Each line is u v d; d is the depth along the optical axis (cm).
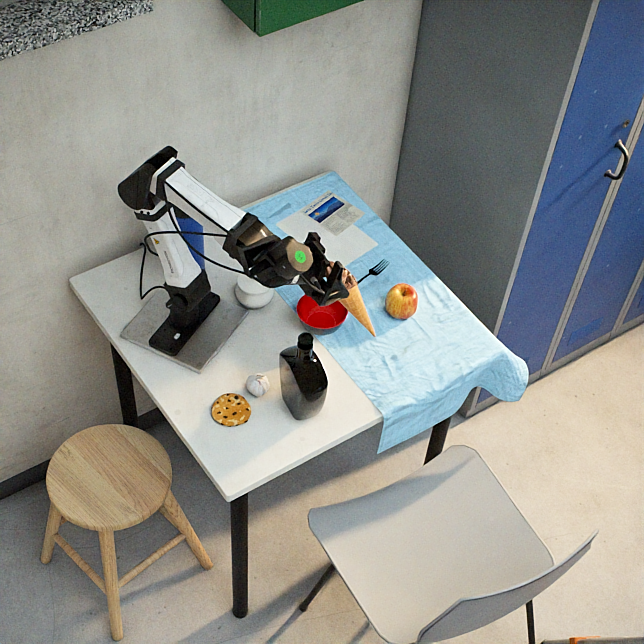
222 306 238.4
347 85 251.9
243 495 226.8
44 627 272.8
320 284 209.2
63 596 278.0
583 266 286.9
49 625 273.2
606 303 315.1
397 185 291.3
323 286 208.5
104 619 275.2
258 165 254.2
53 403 275.2
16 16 195.1
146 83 216.4
